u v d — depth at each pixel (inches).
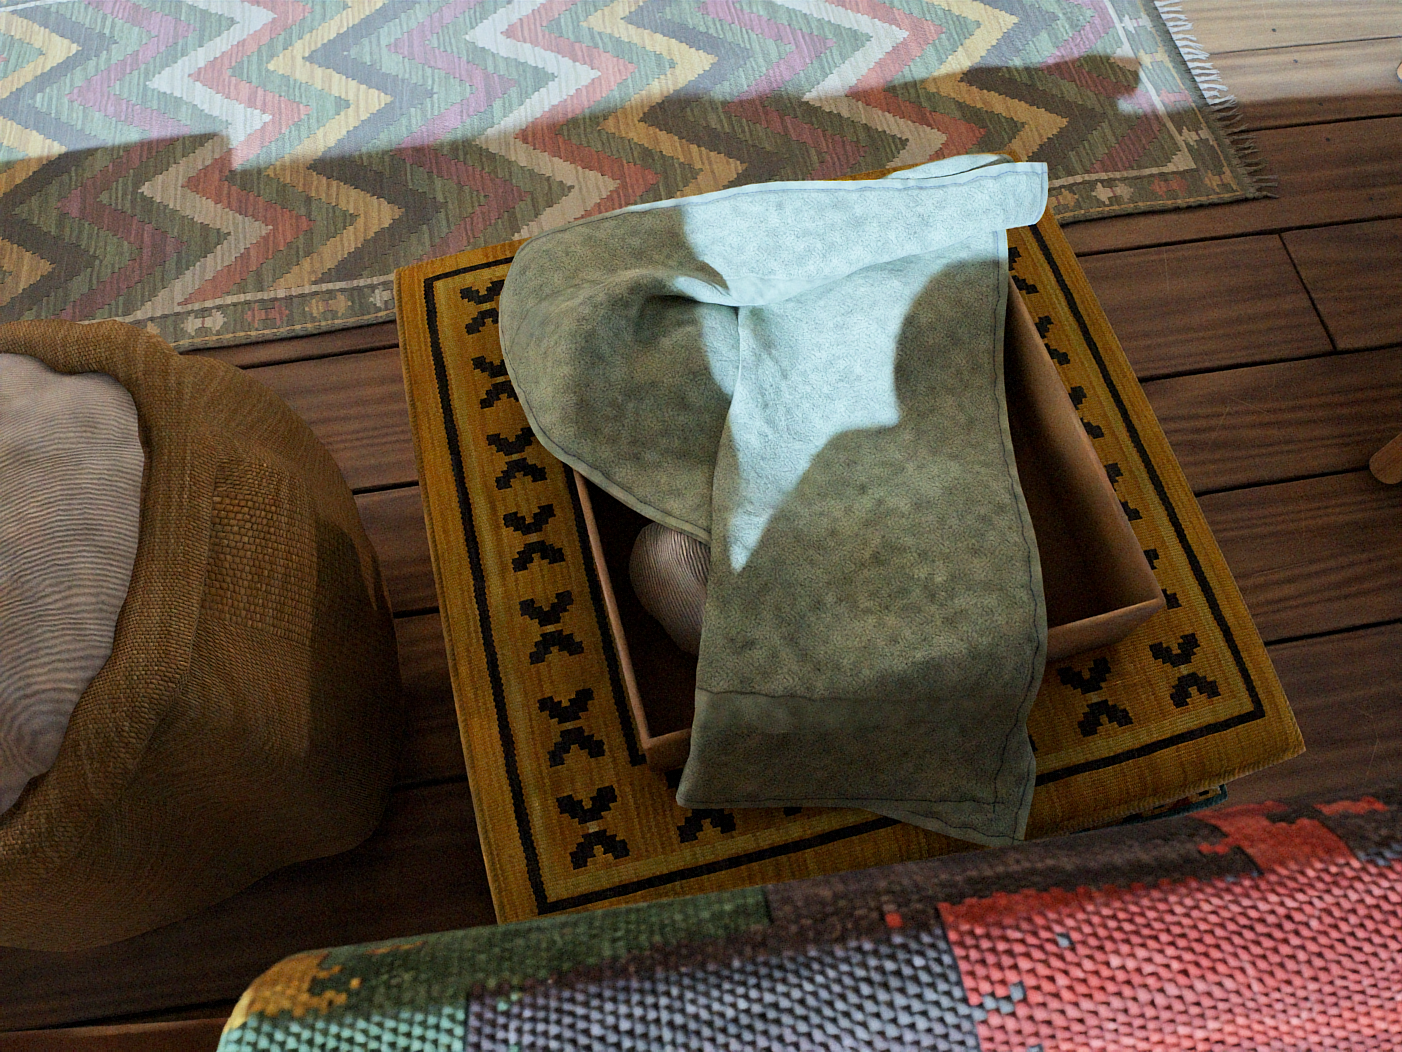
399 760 37.74
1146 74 51.61
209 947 35.07
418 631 39.76
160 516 23.73
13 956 34.87
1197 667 24.52
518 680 24.38
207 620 24.65
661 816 23.09
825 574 22.48
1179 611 25.11
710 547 22.45
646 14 53.19
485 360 27.84
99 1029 16.56
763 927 7.63
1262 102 51.14
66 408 23.79
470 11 53.31
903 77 51.39
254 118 50.30
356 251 46.92
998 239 25.88
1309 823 8.00
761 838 22.94
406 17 53.15
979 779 22.92
